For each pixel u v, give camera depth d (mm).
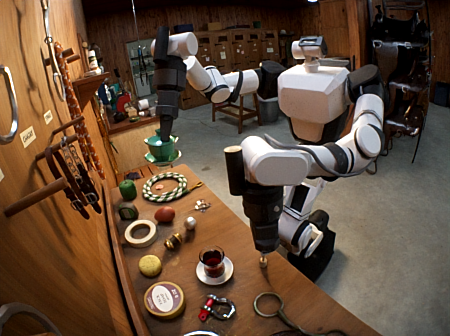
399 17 2310
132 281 463
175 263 522
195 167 2695
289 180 341
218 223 661
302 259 1051
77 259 235
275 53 6128
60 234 221
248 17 6294
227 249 551
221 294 411
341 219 1423
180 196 823
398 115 1480
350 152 376
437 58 2840
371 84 474
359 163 365
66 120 570
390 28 1302
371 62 1723
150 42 8561
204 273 474
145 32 4988
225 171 2503
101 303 220
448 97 2739
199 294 418
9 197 136
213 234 617
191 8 5358
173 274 485
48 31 289
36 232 161
